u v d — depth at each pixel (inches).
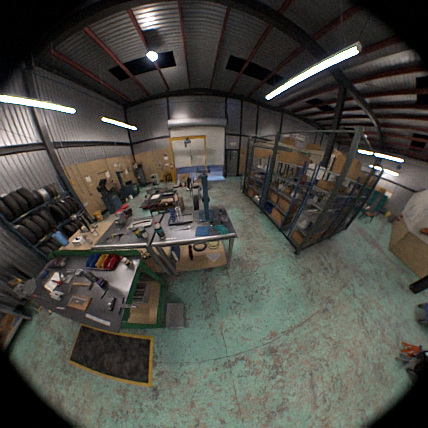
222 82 122.72
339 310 31.17
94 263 25.04
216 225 50.04
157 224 38.28
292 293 48.28
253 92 137.49
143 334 28.30
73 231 56.71
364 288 34.26
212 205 141.29
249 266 67.59
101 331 21.11
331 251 70.33
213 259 64.30
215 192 182.80
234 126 212.99
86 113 52.13
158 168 237.67
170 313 40.27
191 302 47.03
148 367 16.61
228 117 196.10
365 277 40.25
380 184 148.40
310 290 47.19
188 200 154.97
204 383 15.42
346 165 29.05
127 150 173.44
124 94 89.43
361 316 22.08
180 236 44.26
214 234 45.96
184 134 201.47
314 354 18.66
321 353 17.76
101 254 28.08
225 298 49.91
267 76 88.14
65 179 46.52
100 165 104.93
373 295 27.09
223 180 256.30
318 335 25.21
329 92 70.28
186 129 195.01
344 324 23.83
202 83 126.89
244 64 72.37
